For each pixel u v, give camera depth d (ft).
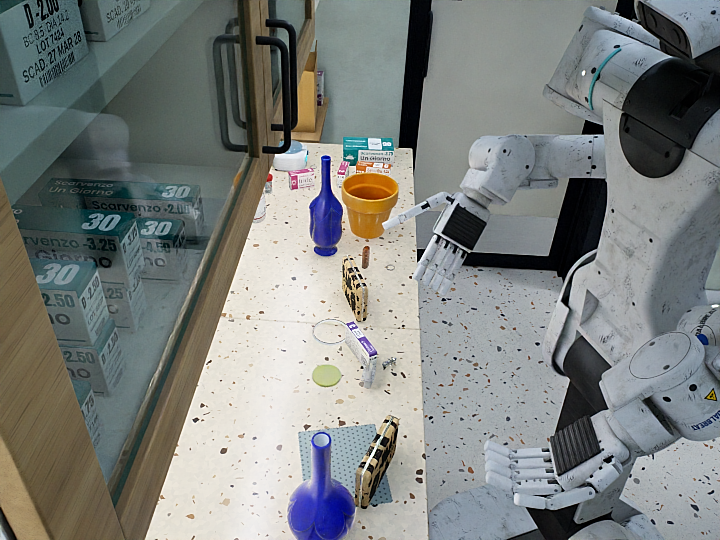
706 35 2.028
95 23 1.373
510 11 7.555
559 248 9.563
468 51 7.862
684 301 2.813
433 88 8.166
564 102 3.002
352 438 3.611
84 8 1.356
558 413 7.567
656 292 2.731
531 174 3.695
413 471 3.451
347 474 3.420
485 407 7.599
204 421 3.672
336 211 4.773
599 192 8.319
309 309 4.497
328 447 2.706
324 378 3.948
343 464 3.470
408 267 4.939
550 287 9.519
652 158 2.427
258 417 3.709
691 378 2.148
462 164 8.797
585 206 8.830
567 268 9.461
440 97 8.234
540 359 8.285
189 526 3.151
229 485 3.342
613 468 2.213
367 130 7.966
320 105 7.405
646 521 5.118
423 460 3.511
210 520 3.180
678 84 2.347
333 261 4.967
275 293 4.626
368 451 3.194
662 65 2.445
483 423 7.404
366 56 7.408
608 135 2.676
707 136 2.213
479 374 8.030
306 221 5.414
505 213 9.237
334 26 7.221
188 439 3.567
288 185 5.896
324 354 4.143
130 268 1.658
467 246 3.693
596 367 3.260
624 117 2.512
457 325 8.759
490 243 9.563
